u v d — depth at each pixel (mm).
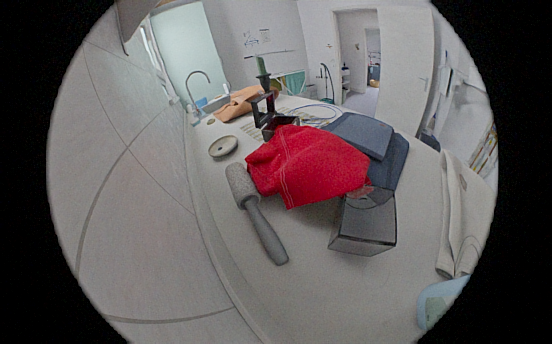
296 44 2017
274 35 1696
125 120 90
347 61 2865
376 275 111
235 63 1690
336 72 2061
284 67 2206
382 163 217
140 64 166
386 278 100
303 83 2147
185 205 173
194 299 57
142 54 186
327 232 187
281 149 306
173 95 970
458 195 77
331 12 1149
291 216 223
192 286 68
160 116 252
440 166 168
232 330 51
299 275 149
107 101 54
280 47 1906
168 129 286
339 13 1759
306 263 160
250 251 190
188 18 611
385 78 1300
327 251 165
